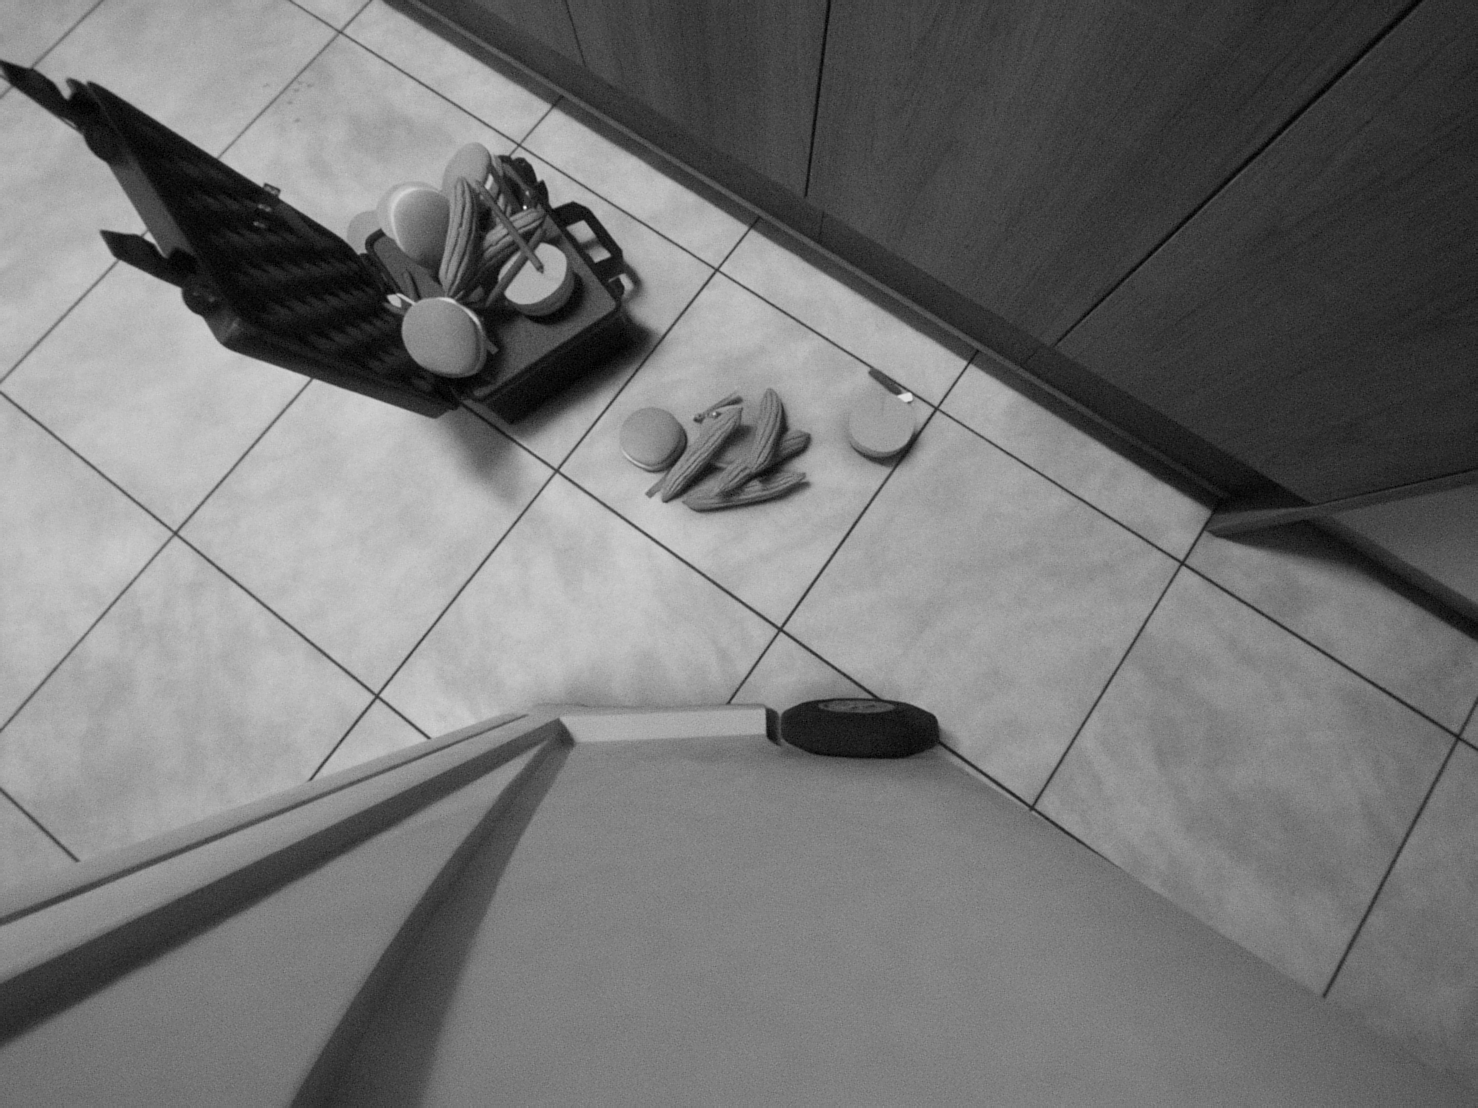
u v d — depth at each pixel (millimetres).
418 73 921
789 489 791
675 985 196
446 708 753
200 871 228
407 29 936
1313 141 364
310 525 799
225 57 936
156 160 503
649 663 756
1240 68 355
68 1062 144
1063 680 739
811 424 806
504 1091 152
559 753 576
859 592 765
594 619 767
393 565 787
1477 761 711
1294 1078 152
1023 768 722
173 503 809
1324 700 727
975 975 199
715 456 769
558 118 900
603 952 217
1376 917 685
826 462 796
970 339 810
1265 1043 165
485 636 767
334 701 758
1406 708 723
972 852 307
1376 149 349
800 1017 179
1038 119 453
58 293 870
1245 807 708
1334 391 494
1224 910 690
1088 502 778
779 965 207
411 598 778
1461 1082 654
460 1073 158
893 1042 168
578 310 725
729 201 868
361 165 895
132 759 752
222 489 811
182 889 212
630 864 299
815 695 744
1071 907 246
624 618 766
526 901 259
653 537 786
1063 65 411
